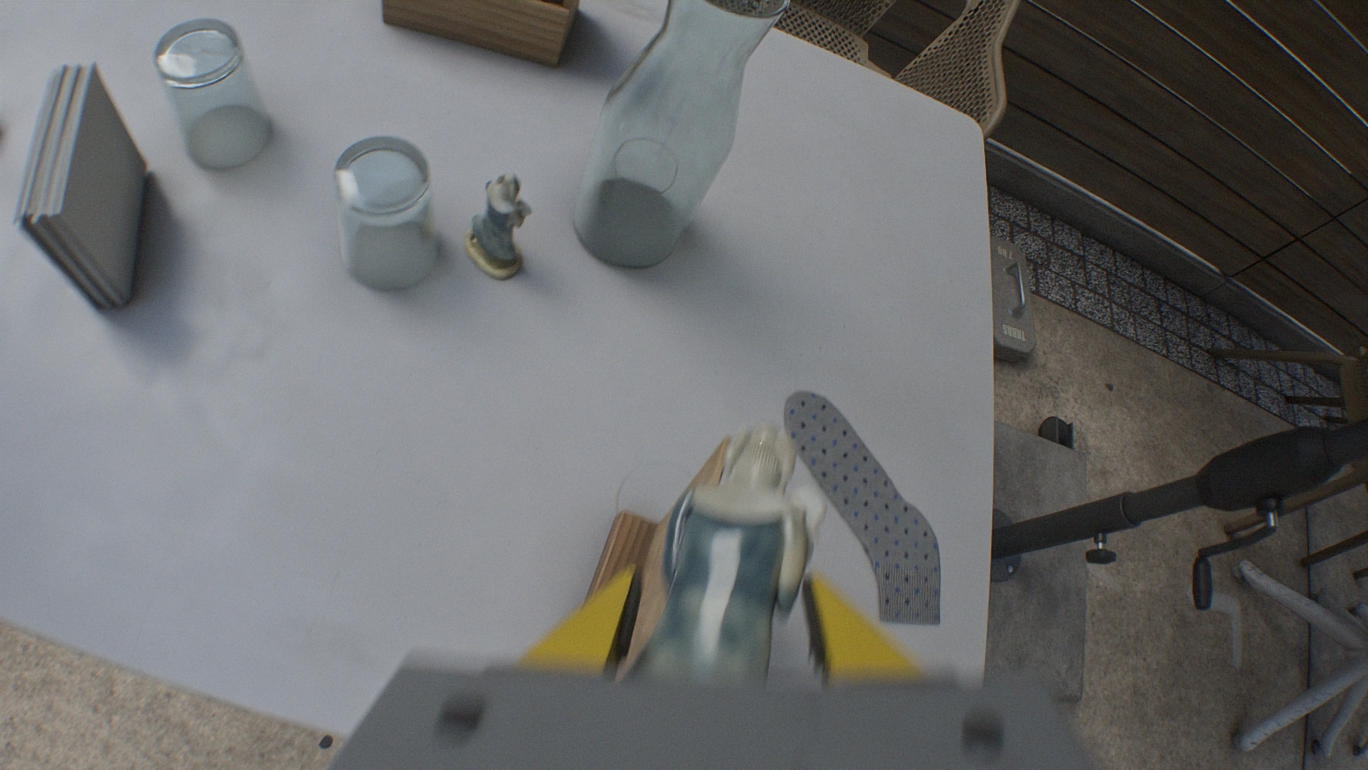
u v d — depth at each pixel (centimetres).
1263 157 146.6
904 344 62.5
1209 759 140.5
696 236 59.8
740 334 57.7
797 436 55.6
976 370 64.2
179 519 40.6
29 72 46.7
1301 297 185.6
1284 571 171.1
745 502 17.2
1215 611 156.5
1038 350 165.9
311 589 41.8
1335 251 164.3
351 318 48.6
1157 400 175.0
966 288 67.6
